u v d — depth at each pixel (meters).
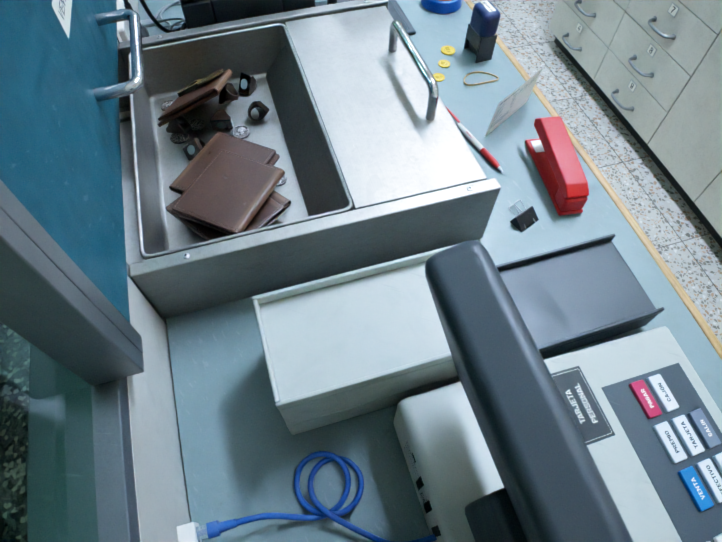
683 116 1.643
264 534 0.433
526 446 0.171
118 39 0.652
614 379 0.459
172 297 0.510
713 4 1.416
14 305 0.255
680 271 1.641
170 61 0.676
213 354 0.522
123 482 0.327
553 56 2.248
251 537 0.432
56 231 0.287
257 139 0.669
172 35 0.659
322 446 0.474
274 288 0.556
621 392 0.452
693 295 1.592
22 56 0.292
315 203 0.594
